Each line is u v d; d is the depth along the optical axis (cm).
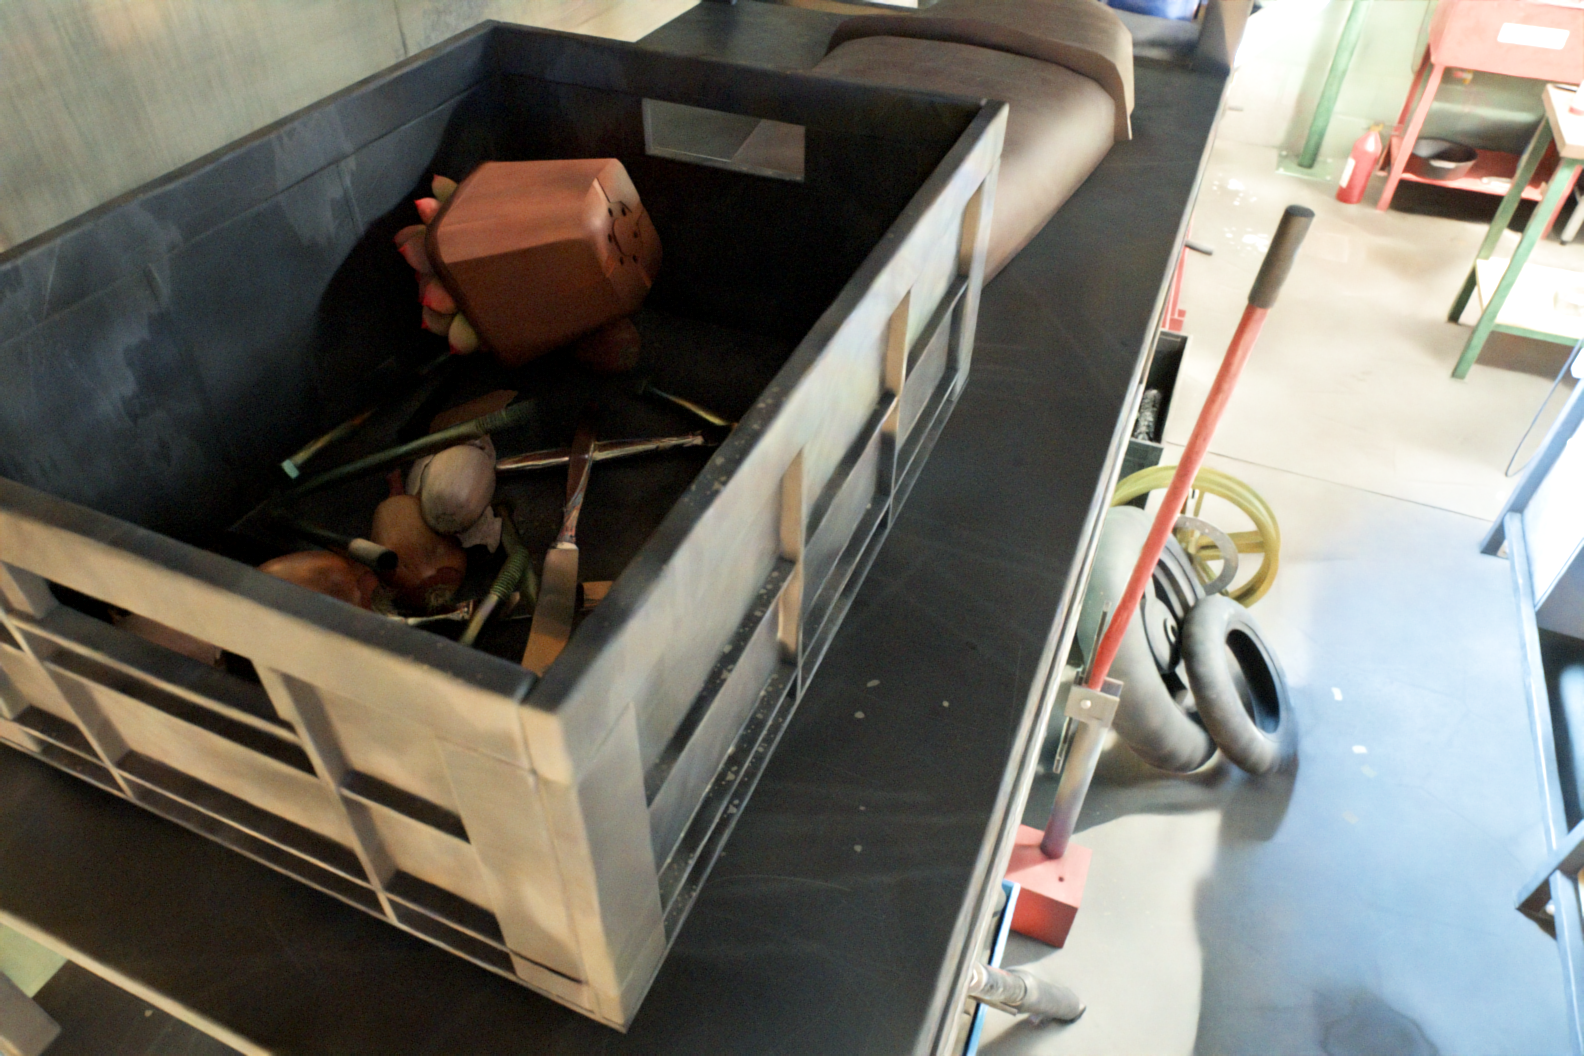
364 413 54.1
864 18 87.3
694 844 35.6
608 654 24.3
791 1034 34.4
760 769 40.4
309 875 36.9
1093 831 235.1
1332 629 281.5
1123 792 242.7
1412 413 355.6
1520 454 339.5
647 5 131.1
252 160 45.7
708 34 109.6
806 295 60.5
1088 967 212.0
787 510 36.2
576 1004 33.6
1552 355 383.7
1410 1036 202.5
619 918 29.9
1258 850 232.0
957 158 45.1
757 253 60.0
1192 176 84.6
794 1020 34.7
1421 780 246.2
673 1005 35.0
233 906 37.5
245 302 47.4
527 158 62.3
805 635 42.7
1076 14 96.2
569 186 51.5
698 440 53.8
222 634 26.8
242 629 26.2
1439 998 208.2
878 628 47.7
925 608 48.7
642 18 130.8
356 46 90.1
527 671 23.7
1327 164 506.0
